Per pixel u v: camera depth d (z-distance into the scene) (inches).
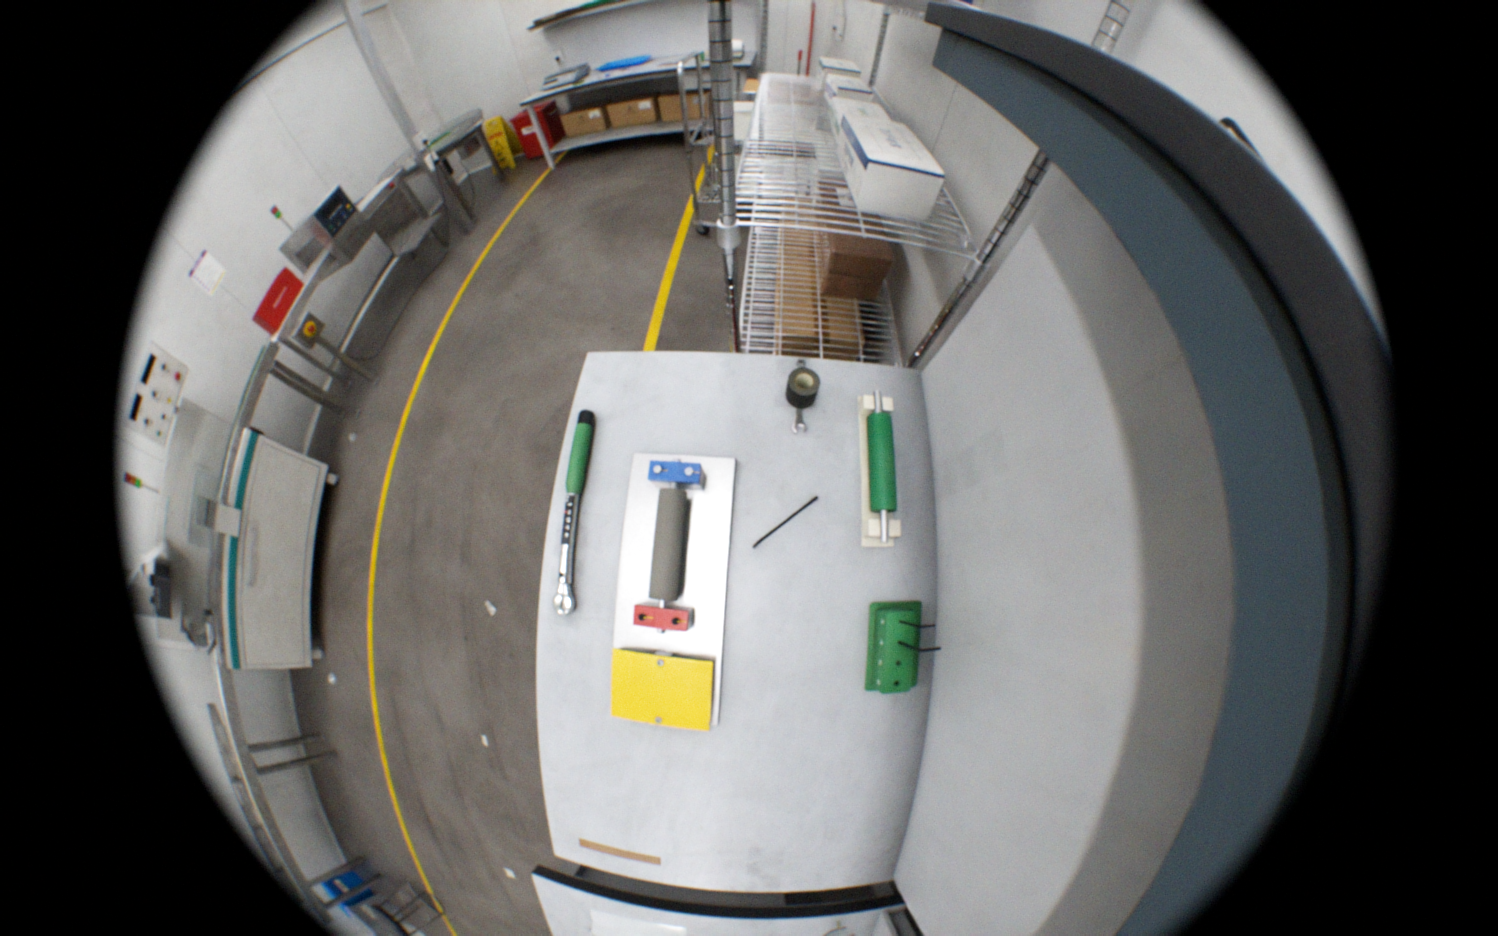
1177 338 2.02
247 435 20.32
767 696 17.42
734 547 20.09
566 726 16.17
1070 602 8.93
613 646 17.66
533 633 43.62
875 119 17.70
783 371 23.67
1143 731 4.00
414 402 55.50
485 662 41.31
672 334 59.55
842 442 22.17
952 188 22.39
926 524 20.61
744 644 18.38
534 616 44.46
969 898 5.81
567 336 59.64
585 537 20.01
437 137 54.10
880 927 9.41
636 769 15.55
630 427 22.25
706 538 19.75
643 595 18.66
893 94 29.30
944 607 18.07
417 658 39.73
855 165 17.29
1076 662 7.81
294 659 24.42
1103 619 7.21
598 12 41.95
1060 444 10.48
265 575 22.59
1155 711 3.94
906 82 24.82
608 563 19.59
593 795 14.60
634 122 79.11
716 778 15.60
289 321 27.06
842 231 17.90
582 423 21.09
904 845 13.13
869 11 26.87
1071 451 9.87
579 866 14.30
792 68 70.62
